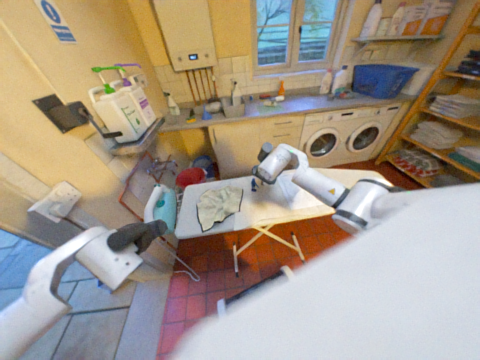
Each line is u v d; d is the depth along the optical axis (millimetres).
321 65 1786
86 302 1125
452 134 1353
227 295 1107
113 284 248
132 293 1157
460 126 1444
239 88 1735
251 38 1527
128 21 1144
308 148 1744
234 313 59
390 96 1496
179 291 1148
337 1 1420
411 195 222
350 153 1987
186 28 1136
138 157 1055
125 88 842
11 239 1616
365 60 1689
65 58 622
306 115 1494
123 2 1099
